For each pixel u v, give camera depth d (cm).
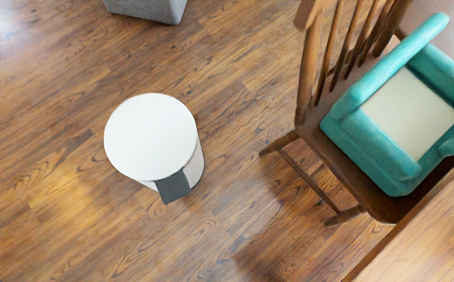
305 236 116.2
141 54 136.8
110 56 136.0
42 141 123.9
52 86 131.1
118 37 139.0
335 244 115.7
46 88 130.7
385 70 59.5
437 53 69.1
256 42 140.4
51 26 139.7
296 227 117.0
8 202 116.6
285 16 145.0
